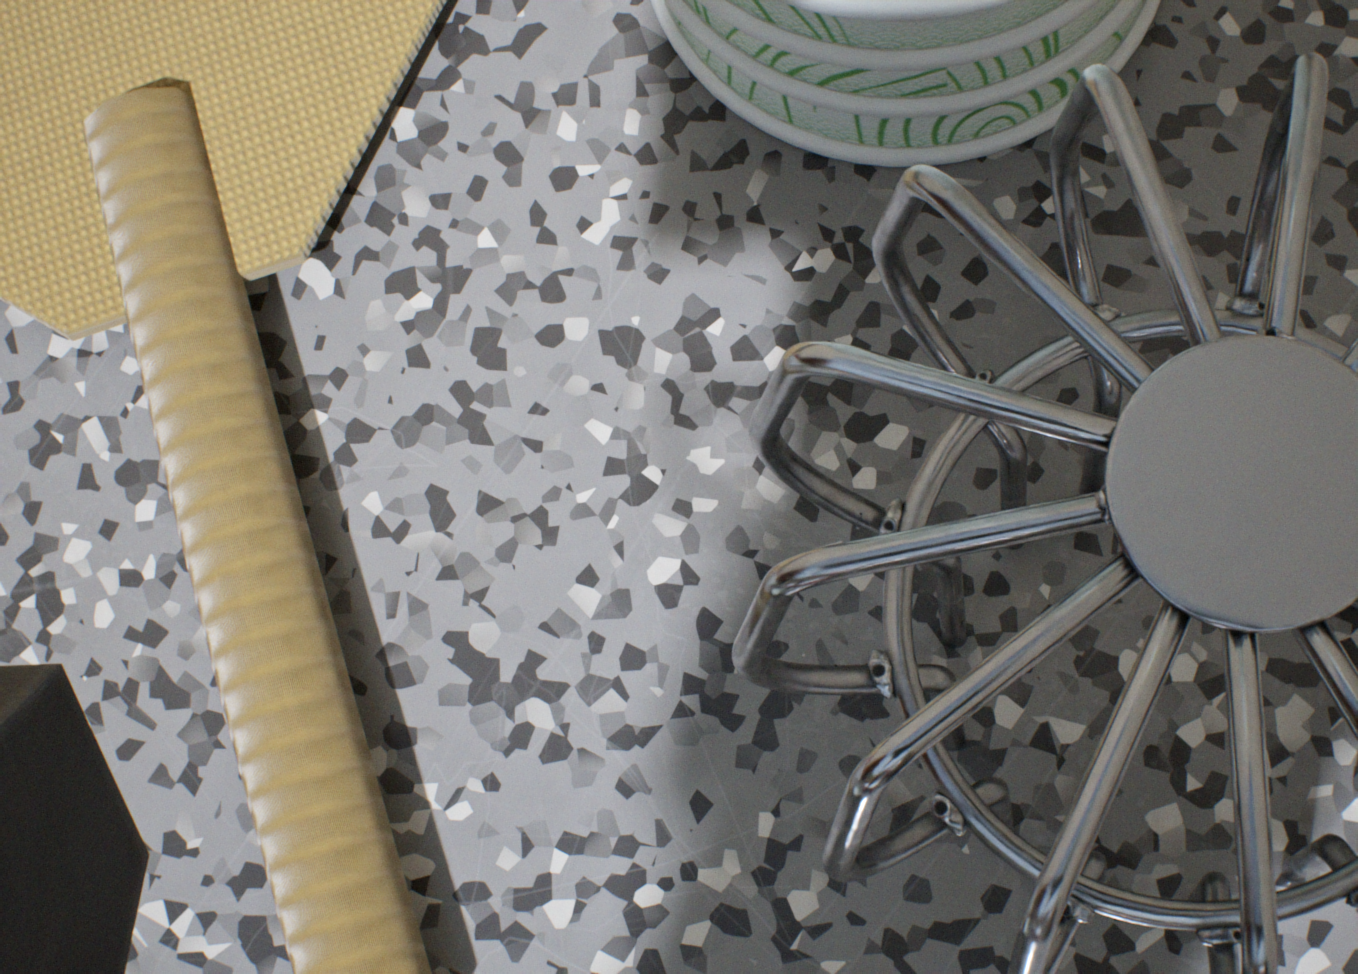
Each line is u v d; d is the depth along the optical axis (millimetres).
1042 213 371
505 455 369
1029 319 367
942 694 245
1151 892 344
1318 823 344
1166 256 254
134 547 371
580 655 360
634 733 357
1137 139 257
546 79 384
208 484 352
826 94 355
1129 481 246
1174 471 246
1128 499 246
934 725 244
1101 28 354
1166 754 349
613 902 351
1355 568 242
